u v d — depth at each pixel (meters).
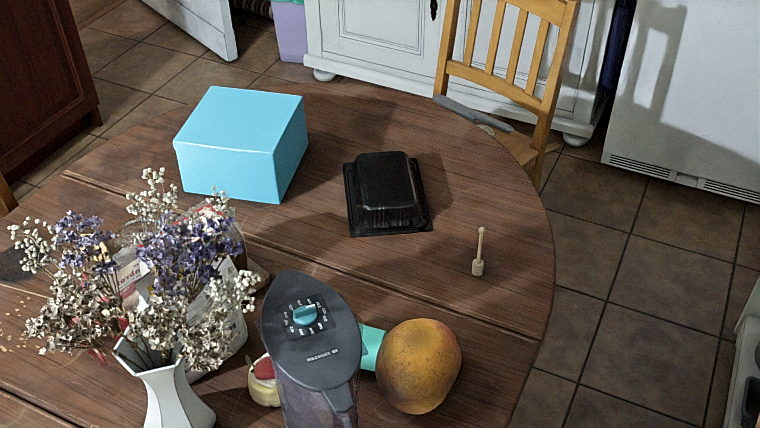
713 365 2.128
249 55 3.394
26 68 2.559
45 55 2.617
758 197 2.575
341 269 1.375
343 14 2.960
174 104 3.108
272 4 3.163
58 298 0.894
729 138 2.457
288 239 1.432
